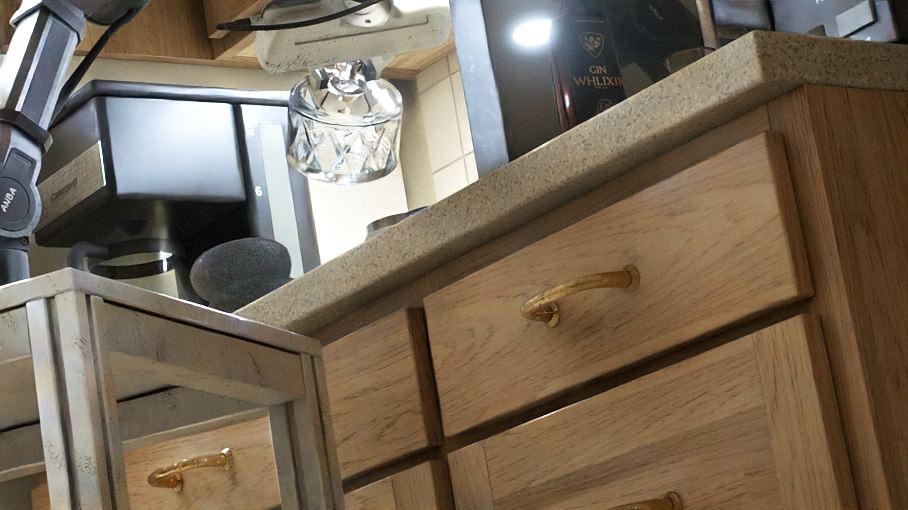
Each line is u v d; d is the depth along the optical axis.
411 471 1.938
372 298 2.014
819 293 1.589
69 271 1.625
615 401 1.729
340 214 2.921
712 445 1.654
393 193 2.979
